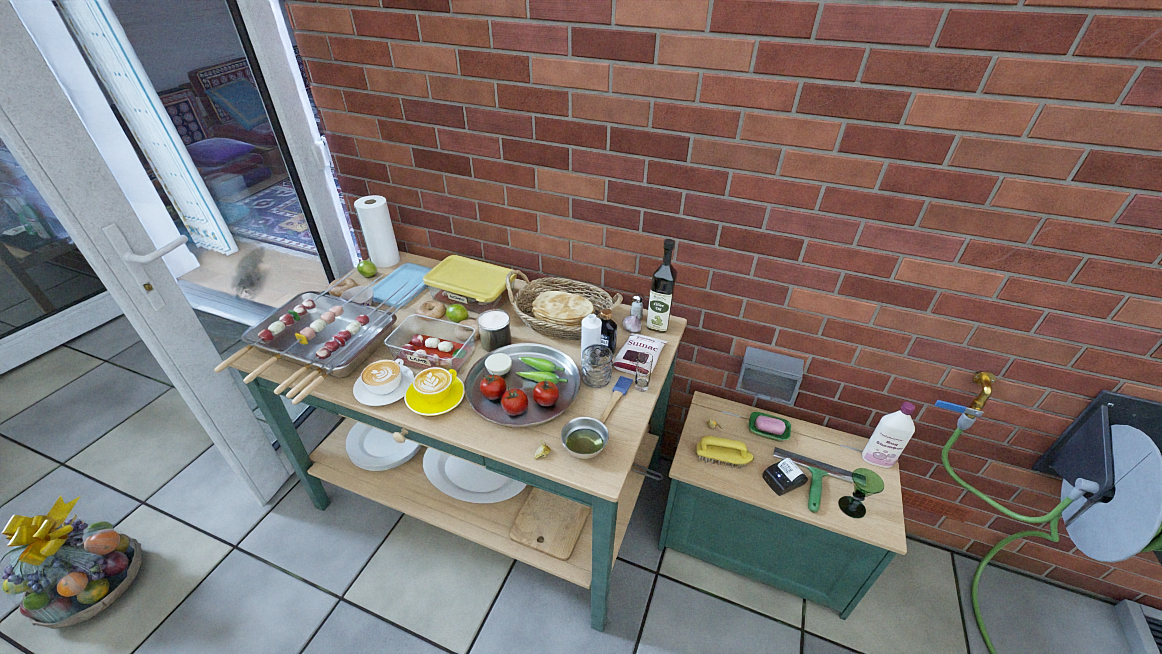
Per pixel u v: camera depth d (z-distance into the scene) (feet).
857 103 3.737
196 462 6.767
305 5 4.967
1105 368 4.161
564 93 4.504
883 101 3.671
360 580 5.583
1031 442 4.772
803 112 3.899
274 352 4.646
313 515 6.183
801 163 4.111
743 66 3.870
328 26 4.998
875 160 3.921
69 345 8.571
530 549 5.038
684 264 5.068
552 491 3.998
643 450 5.967
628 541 5.937
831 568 4.935
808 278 4.651
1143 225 3.538
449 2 4.440
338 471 5.730
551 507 5.327
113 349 8.487
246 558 5.775
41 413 7.419
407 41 4.798
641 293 5.448
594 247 5.335
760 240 4.612
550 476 3.777
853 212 4.181
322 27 5.029
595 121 4.564
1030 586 5.579
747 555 5.324
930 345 4.590
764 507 4.680
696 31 3.869
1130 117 3.250
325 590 5.514
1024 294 4.063
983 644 5.137
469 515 5.318
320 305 5.248
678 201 4.688
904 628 5.242
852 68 3.629
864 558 4.646
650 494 6.415
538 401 4.207
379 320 5.023
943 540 5.880
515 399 4.116
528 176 5.131
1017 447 4.875
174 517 6.183
